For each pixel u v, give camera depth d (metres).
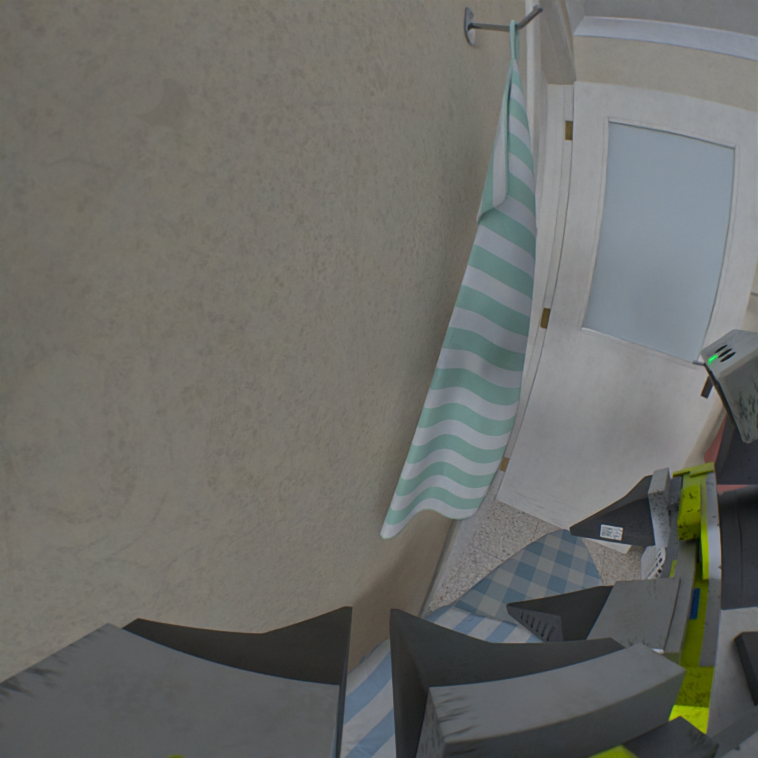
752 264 0.624
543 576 0.357
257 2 0.077
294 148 0.128
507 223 0.240
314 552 0.251
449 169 0.248
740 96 0.477
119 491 0.106
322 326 0.184
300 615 0.265
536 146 0.433
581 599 0.098
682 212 0.765
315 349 0.185
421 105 0.189
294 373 0.177
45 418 0.077
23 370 0.068
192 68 0.076
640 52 0.658
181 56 0.071
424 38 0.163
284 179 0.131
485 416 0.311
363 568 0.358
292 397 0.181
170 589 0.136
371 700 0.218
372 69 0.143
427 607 0.991
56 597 0.080
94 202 0.073
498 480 1.641
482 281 0.264
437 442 0.320
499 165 0.200
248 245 0.129
